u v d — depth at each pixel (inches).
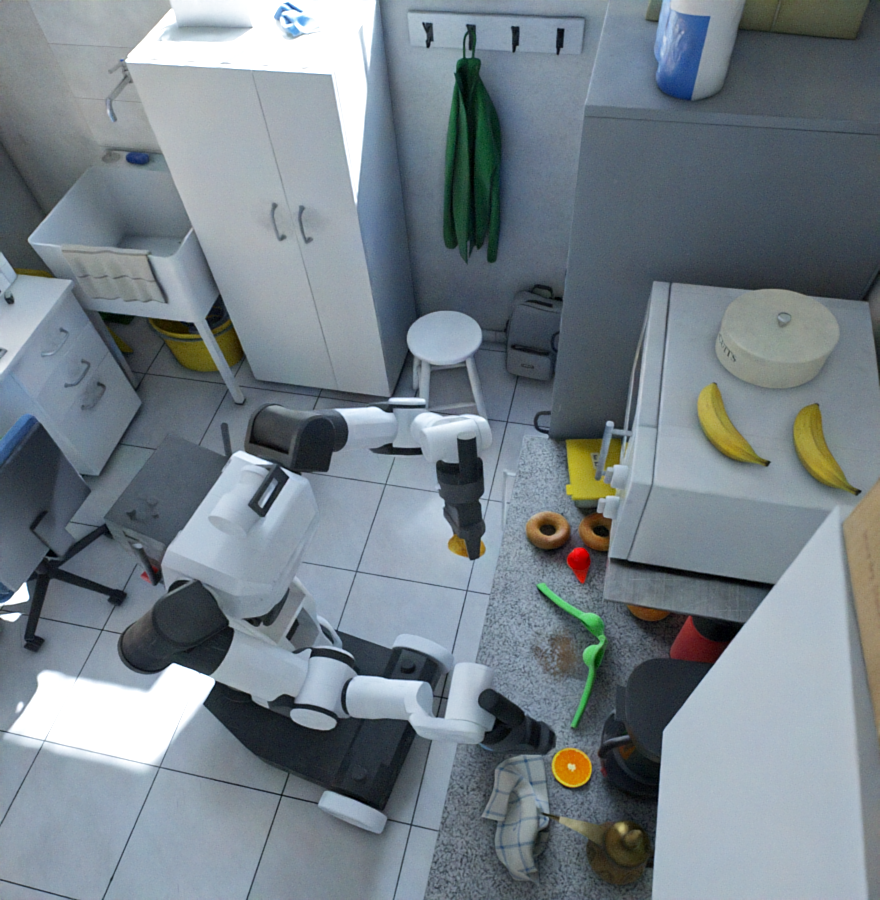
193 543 49.09
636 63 49.78
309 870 86.47
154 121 88.35
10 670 102.68
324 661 50.63
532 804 54.88
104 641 104.40
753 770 23.15
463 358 108.98
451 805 57.15
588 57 89.27
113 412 120.90
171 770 93.80
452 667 99.50
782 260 53.70
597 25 86.07
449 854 55.22
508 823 55.79
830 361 47.60
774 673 22.68
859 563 17.93
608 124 47.97
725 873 24.29
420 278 125.06
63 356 107.31
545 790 57.25
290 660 50.03
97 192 115.29
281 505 51.45
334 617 104.59
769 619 24.12
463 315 113.60
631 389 57.75
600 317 62.04
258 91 82.15
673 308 51.12
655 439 44.93
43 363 103.62
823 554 20.19
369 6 86.74
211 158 91.09
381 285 108.50
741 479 42.85
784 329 45.78
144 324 141.37
